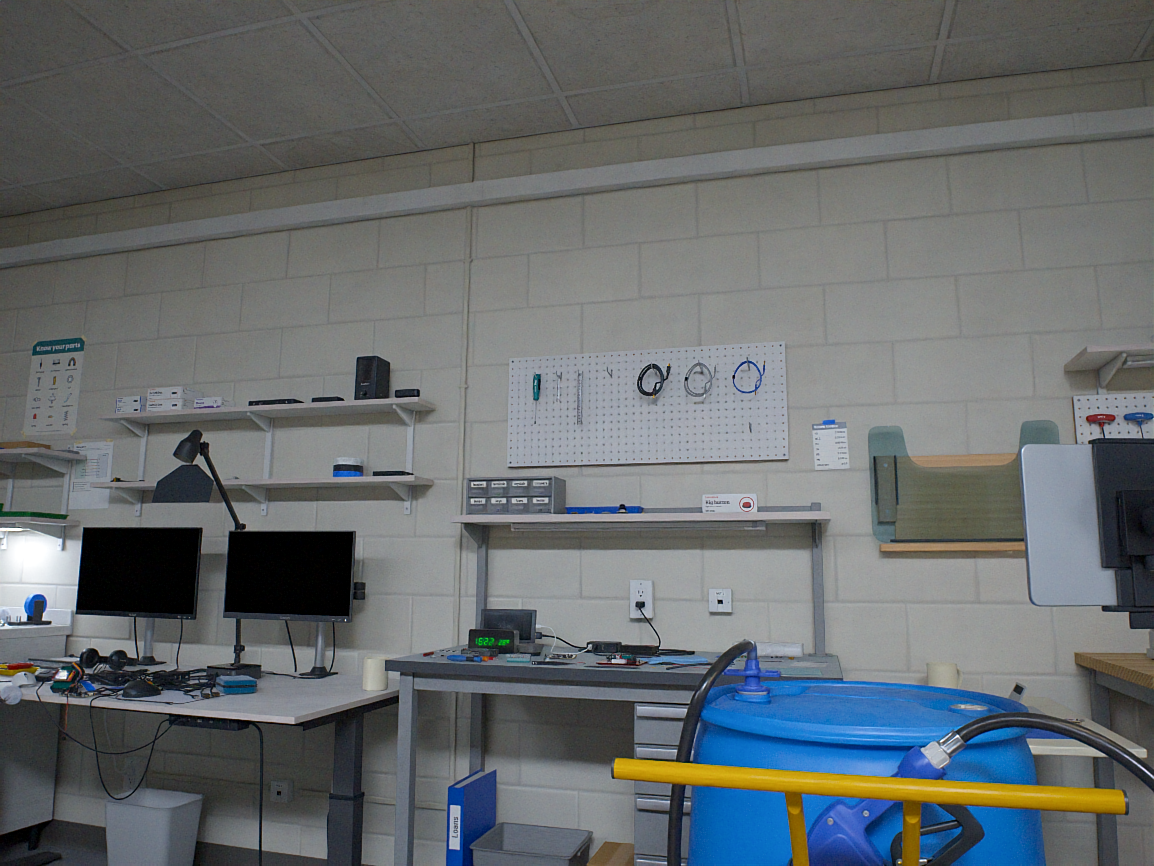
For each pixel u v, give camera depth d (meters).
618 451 2.796
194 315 3.401
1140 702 2.285
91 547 3.061
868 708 1.183
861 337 2.661
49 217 3.727
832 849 0.984
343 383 3.153
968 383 2.550
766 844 1.093
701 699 1.242
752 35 2.494
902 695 1.301
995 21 2.393
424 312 3.111
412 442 3.021
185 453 2.581
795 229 2.777
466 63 2.652
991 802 0.789
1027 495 0.883
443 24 2.457
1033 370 2.508
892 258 2.674
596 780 2.663
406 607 2.937
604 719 2.687
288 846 2.914
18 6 2.342
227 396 3.290
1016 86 2.651
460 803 2.428
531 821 2.697
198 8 2.374
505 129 3.057
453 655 2.275
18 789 3.038
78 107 2.888
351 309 3.196
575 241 2.986
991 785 0.796
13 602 3.428
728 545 2.670
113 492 3.371
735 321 2.781
